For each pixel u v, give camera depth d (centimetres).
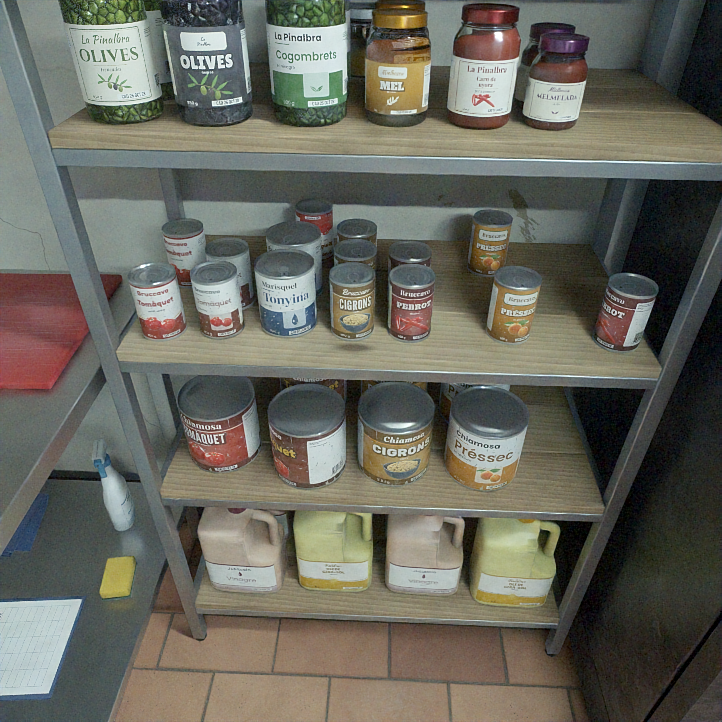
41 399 94.4
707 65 94.9
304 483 117.3
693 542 94.6
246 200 127.3
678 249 102.4
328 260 121.4
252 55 109.7
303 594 145.9
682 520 98.2
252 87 94.0
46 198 80.3
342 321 97.1
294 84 73.7
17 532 151.5
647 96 91.5
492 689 145.7
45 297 116.1
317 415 114.1
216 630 156.9
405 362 95.5
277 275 93.7
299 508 119.4
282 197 126.6
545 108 75.1
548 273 118.3
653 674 106.6
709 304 86.3
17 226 133.2
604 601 130.2
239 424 116.0
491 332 99.4
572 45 70.9
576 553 149.2
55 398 94.6
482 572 136.5
